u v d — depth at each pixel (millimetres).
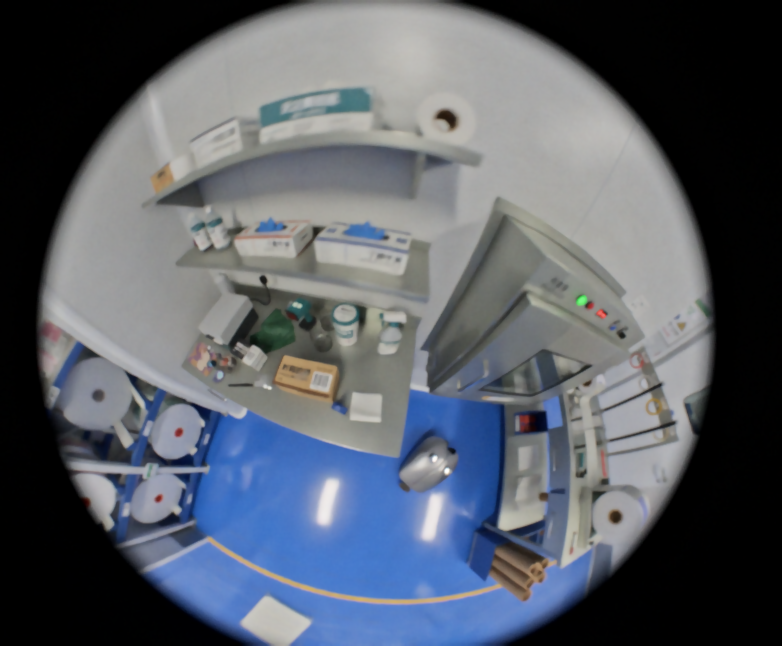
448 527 819
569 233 301
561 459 520
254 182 391
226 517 638
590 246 286
